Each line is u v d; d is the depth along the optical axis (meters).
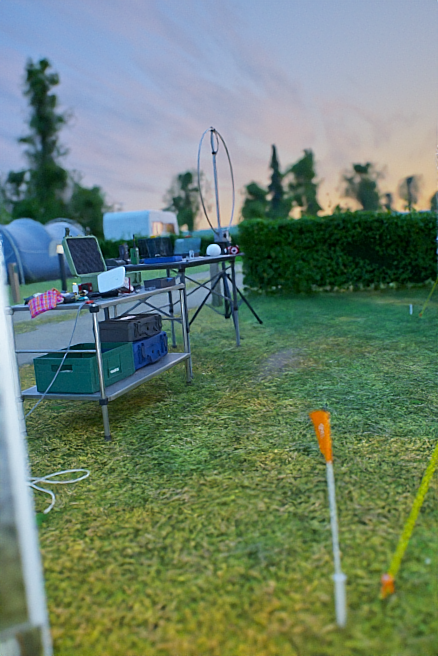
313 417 1.259
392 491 1.771
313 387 3.075
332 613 1.230
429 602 1.248
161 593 1.332
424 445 2.129
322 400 2.810
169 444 2.353
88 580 1.417
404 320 4.938
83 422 2.757
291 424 2.499
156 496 1.876
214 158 4.934
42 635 0.886
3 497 0.842
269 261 7.563
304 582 1.344
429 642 1.111
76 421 2.782
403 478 1.874
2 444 0.834
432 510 1.650
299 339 4.518
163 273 16.775
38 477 2.115
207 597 1.324
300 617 1.230
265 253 7.544
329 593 1.305
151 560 1.498
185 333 3.259
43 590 1.400
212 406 2.864
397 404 2.659
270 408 2.757
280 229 7.492
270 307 6.757
